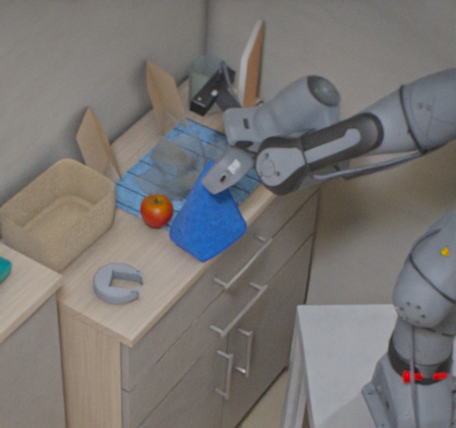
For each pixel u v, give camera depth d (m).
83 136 2.464
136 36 2.537
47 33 2.254
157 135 2.651
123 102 2.615
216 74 2.164
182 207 2.390
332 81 2.676
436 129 1.841
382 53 2.548
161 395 2.529
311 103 2.020
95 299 2.311
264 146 2.007
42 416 2.348
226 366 2.799
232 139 2.099
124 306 2.301
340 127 1.909
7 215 2.362
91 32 2.382
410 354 2.120
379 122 1.878
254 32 2.518
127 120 2.666
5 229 2.328
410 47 2.497
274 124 2.087
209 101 2.114
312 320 2.433
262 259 2.688
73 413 2.550
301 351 2.421
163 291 2.330
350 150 1.907
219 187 2.162
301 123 2.055
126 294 2.290
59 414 2.410
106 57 2.472
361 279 3.013
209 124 2.682
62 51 2.324
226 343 2.729
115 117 2.615
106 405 2.450
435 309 1.976
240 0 2.684
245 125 2.109
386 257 2.916
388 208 2.814
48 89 2.342
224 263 2.504
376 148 1.894
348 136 1.904
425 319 1.991
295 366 2.540
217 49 2.817
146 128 2.667
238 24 2.732
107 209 2.383
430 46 2.466
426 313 1.981
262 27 2.562
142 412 2.480
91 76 2.456
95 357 2.362
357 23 2.538
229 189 2.529
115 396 2.408
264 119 2.099
